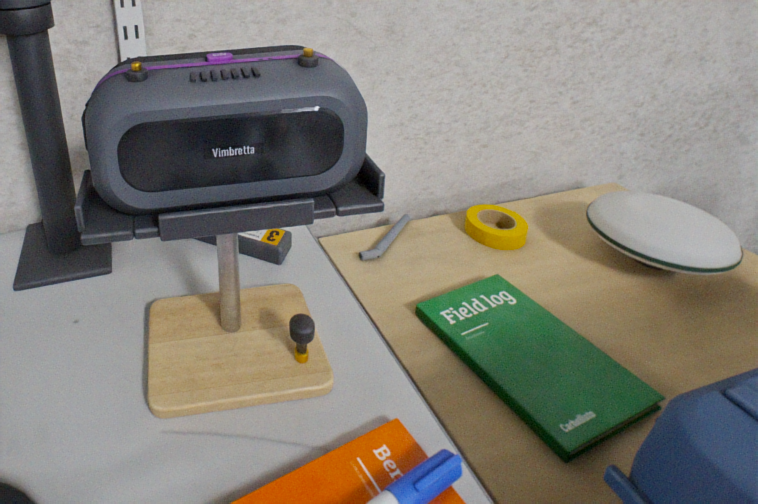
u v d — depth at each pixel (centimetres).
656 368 40.4
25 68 41.3
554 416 35.9
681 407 23.0
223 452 30.3
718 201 78.6
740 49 68.7
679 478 22.2
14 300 43.5
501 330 43.3
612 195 54.1
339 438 30.7
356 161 28.3
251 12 51.5
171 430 31.7
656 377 39.6
